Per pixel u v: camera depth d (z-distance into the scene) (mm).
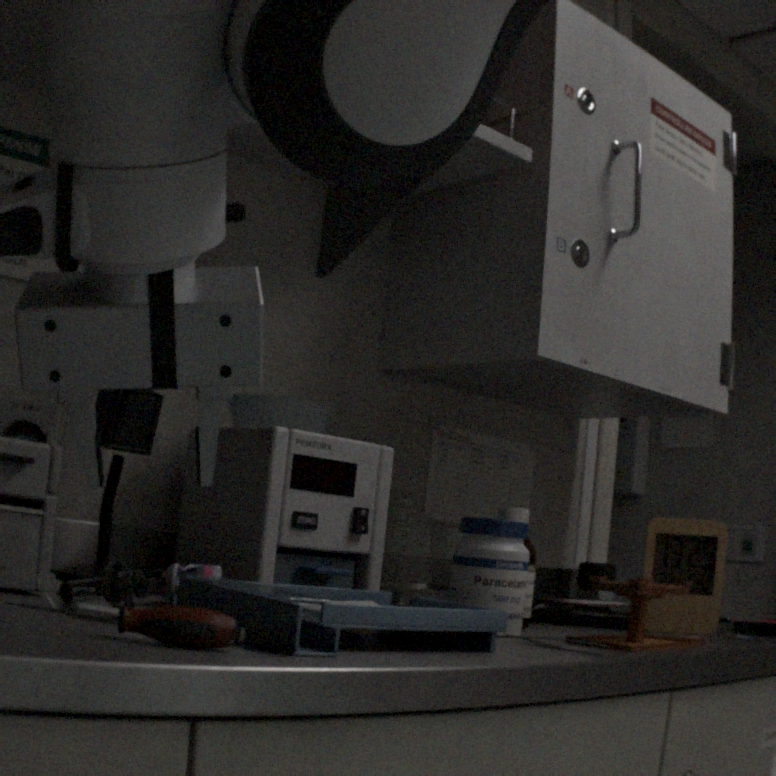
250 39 369
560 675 716
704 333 1323
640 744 801
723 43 1974
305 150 377
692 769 858
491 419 1435
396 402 1321
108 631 606
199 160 439
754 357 2525
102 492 1046
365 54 348
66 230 432
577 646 856
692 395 1295
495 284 1160
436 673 635
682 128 1321
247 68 369
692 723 856
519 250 1139
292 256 1222
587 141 1173
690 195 1321
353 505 990
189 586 737
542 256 1111
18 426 948
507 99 1196
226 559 961
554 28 1153
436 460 1359
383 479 1016
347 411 1268
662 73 1300
